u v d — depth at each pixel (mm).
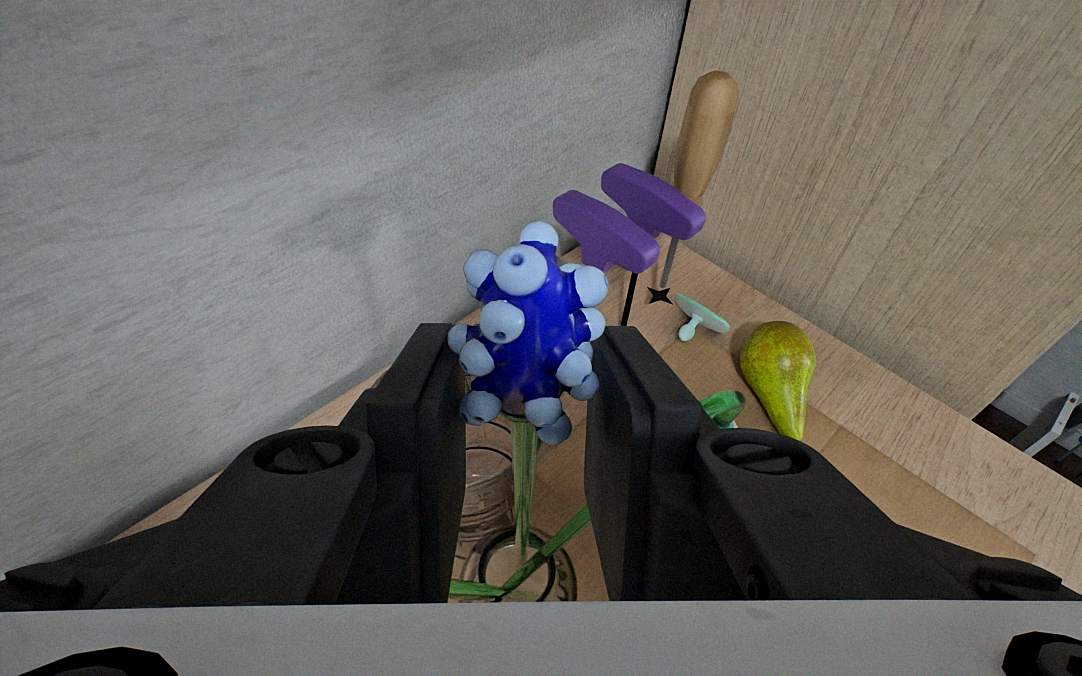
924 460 465
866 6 420
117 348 342
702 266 605
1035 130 387
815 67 466
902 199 470
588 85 507
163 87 283
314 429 60
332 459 55
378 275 458
